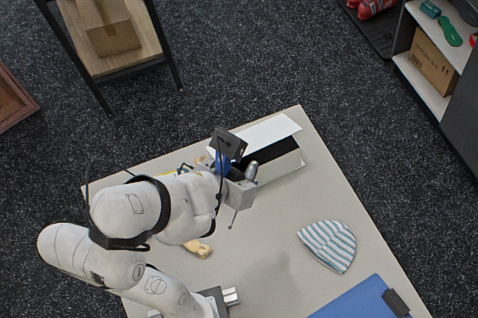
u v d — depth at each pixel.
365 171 2.141
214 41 2.442
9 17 2.494
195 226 0.718
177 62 2.384
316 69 2.374
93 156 2.158
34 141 2.187
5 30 2.458
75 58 1.909
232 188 0.822
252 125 1.316
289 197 1.227
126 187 0.575
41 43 2.425
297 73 2.363
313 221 1.200
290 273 1.144
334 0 2.567
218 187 0.790
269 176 1.226
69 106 2.269
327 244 1.139
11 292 1.900
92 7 1.995
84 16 1.974
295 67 2.378
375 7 2.433
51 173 2.121
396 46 2.201
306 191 1.235
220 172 0.813
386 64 2.392
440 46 1.880
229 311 1.106
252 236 1.182
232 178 0.819
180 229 0.684
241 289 1.127
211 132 2.217
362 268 1.151
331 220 1.191
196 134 2.212
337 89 2.325
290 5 2.549
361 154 2.177
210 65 2.378
